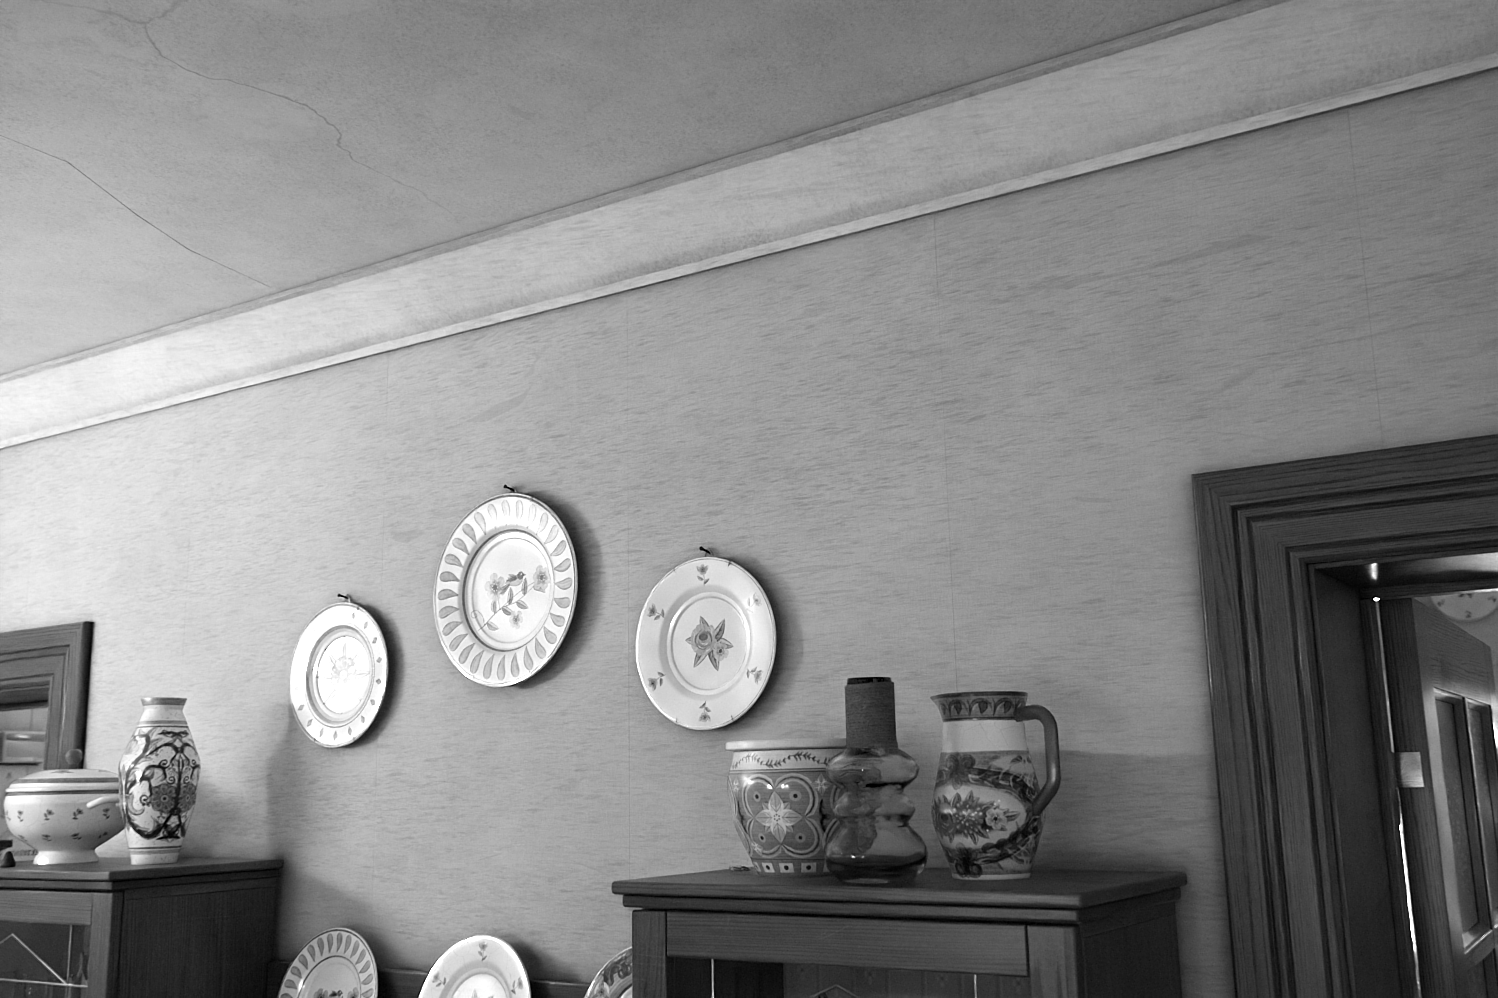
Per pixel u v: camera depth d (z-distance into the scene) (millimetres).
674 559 2142
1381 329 1641
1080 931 1417
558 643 2208
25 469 3145
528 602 2281
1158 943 1592
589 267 2276
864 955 1525
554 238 2272
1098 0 1671
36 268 2445
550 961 2157
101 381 2933
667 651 2112
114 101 1865
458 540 2361
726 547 2094
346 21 1682
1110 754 1738
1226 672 1658
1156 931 1592
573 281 2305
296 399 2678
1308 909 1577
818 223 2068
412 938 2317
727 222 2127
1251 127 1750
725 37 1734
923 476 1934
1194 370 1752
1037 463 1846
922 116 1916
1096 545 1787
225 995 2378
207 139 1977
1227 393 1726
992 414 1891
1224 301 1745
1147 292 1800
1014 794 1585
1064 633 1793
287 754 2546
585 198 2198
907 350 1976
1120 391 1800
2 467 3196
